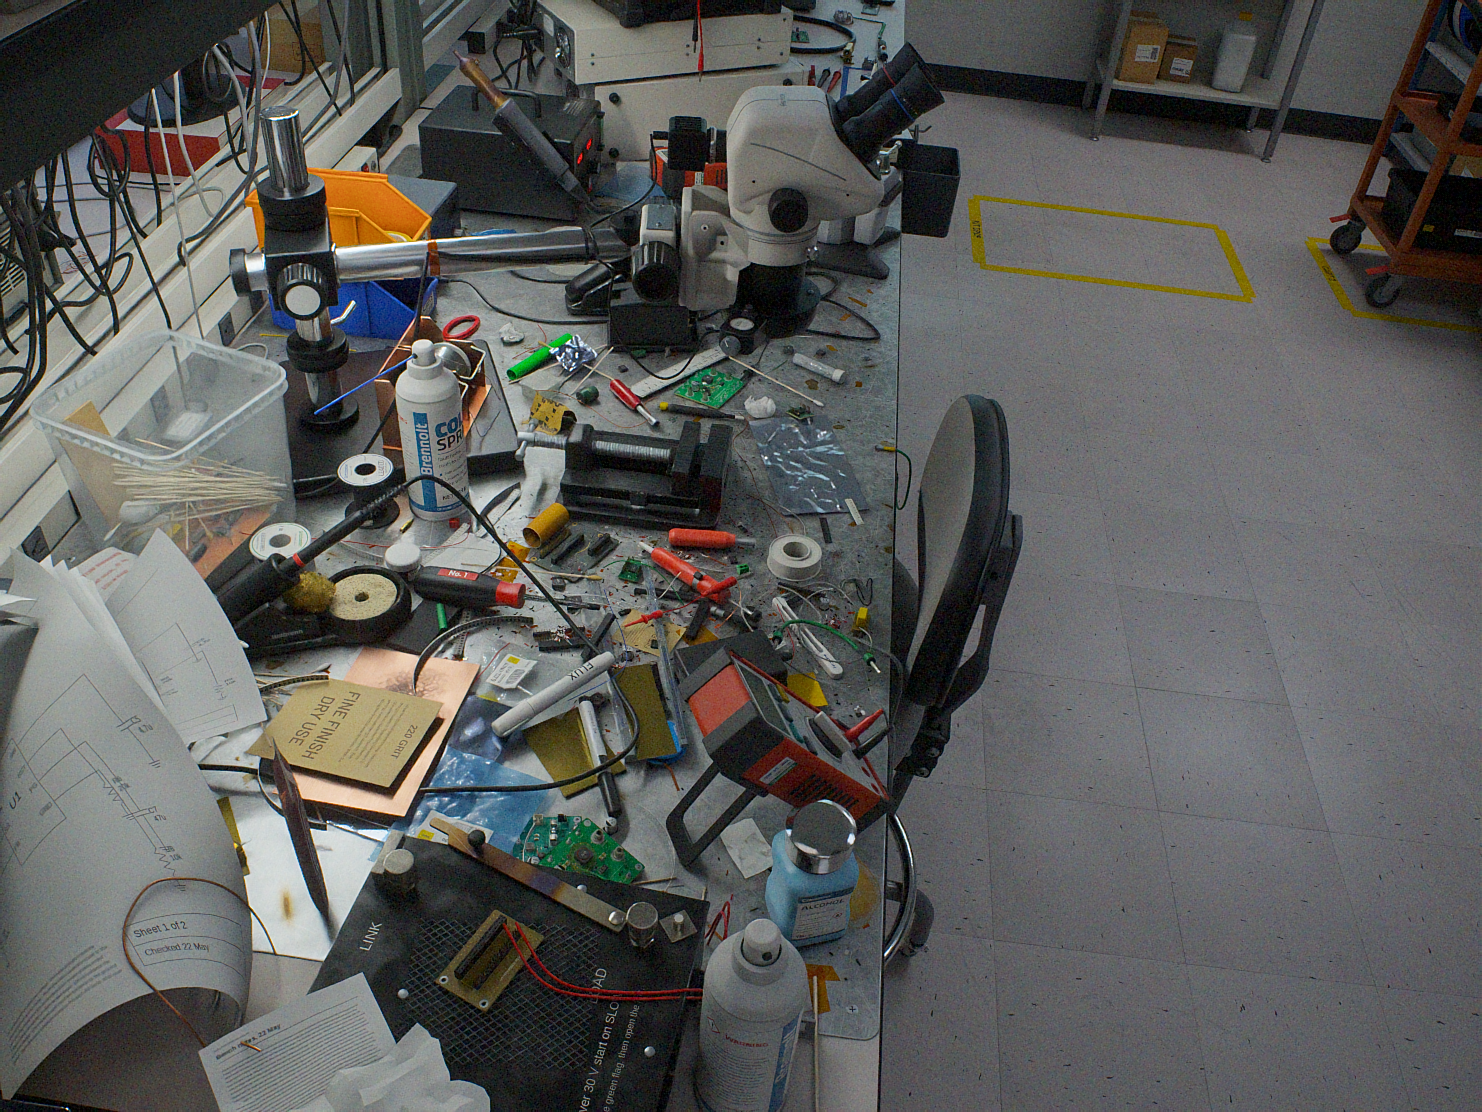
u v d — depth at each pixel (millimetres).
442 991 794
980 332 3373
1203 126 4832
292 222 1203
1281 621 2519
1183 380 3254
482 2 2517
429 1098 725
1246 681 2372
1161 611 2516
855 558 1301
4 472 1185
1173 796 2134
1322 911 1965
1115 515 2762
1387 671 2423
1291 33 4618
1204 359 3352
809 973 918
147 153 1528
